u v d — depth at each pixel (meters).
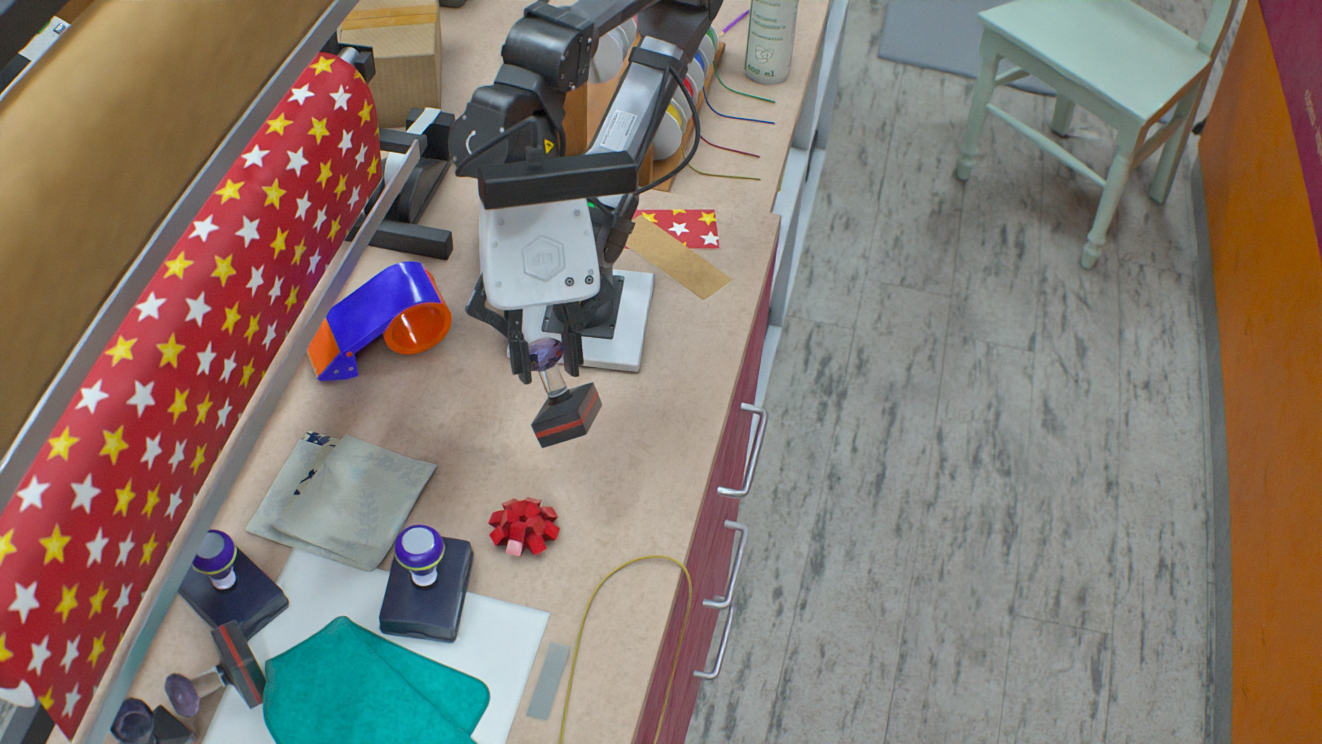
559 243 1.118
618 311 1.405
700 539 1.355
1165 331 2.708
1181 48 2.630
